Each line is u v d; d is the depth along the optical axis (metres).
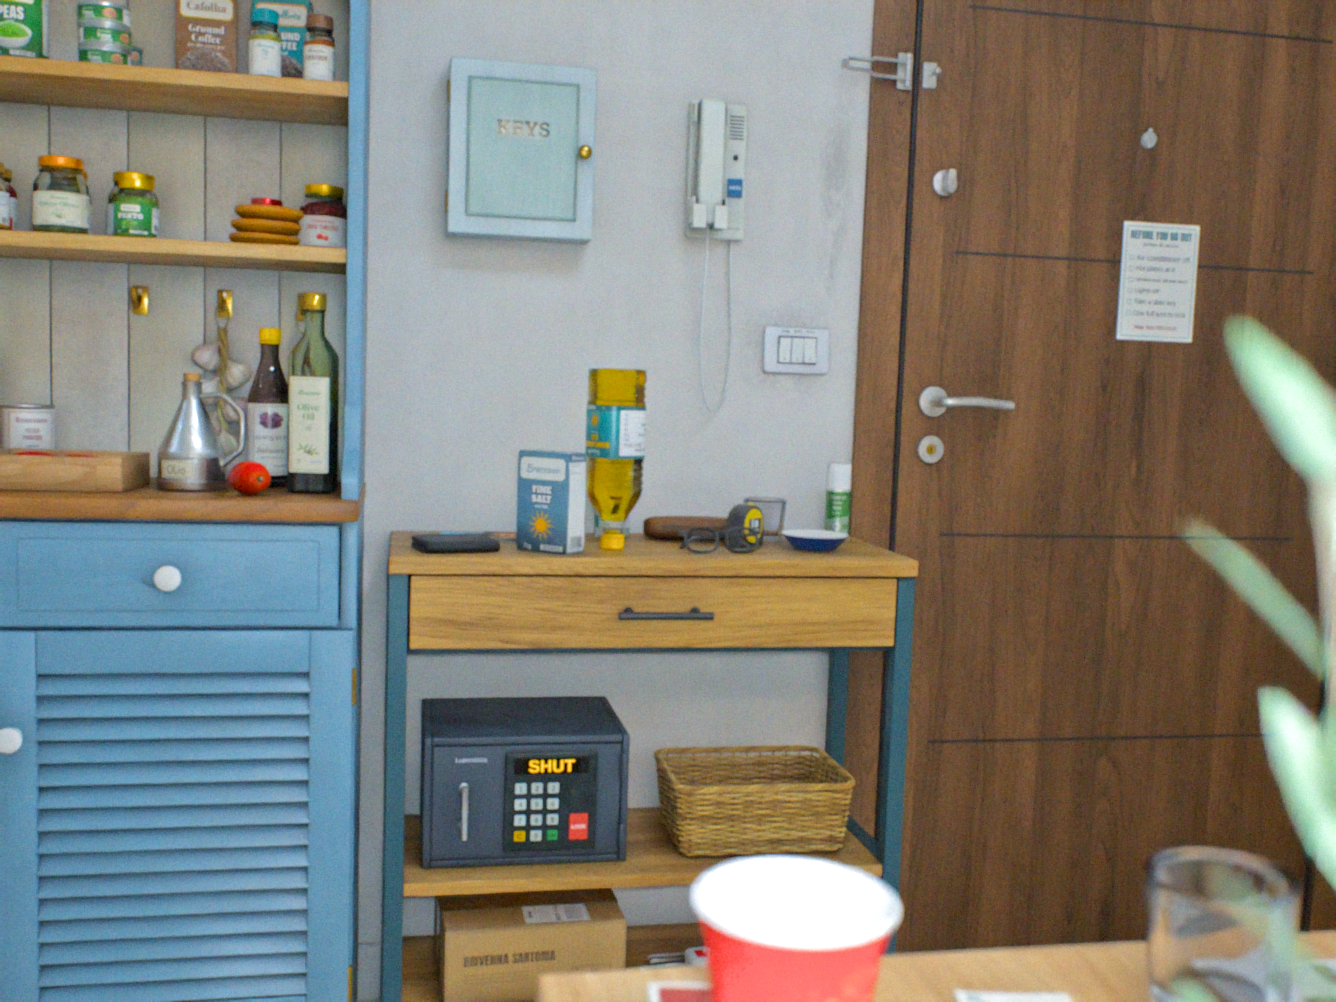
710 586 1.953
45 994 1.799
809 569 1.975
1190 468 2.451
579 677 2.262
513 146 2.077
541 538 1.947
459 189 2.069
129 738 1.779
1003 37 2.298
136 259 1.947
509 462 2.202
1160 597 2.465
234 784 1.825
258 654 1.803
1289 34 2.404
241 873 1.837
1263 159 2.418
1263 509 2.489
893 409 2.311
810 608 1.987
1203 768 2.519
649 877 1.985
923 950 2.440
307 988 1.861
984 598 2.395
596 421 1.982
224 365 2.037
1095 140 2.350
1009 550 2.395
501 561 1.883
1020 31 2.303
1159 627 2.471
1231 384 2.450
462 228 2.076
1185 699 2.496
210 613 1.785
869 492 2.317
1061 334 2.374
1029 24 2.305
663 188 2.208
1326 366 2.486
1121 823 2.496
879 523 2.326
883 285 2.285
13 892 1.770
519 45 2.139
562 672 2.255
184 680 1.795
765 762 2.273
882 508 2.325
